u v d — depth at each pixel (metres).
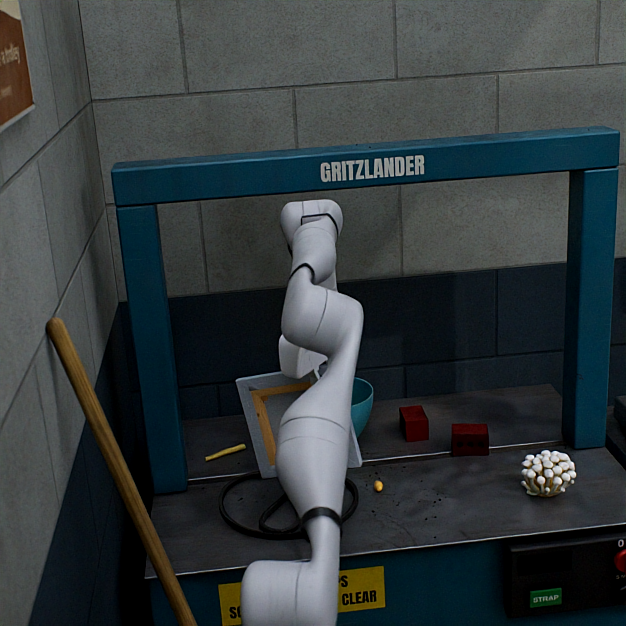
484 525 1.722
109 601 1.613
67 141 1.614
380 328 2.209
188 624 1.454
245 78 1.990
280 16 1.957
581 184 1.791
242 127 2.022
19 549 1.037
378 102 2.037
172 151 2.022
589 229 1.811
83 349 1.582
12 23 1.203
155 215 1.720
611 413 2.300
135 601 1.942
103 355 1.807
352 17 1.974
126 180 1.682
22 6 1.331
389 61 2.012
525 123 2.089
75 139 1.705
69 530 1.324
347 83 2.017
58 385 1.340
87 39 1.929
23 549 1.055
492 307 2.223
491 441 2.028
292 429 1.172
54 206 1.436
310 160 1.707
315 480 1.119
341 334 1.298
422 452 1.999
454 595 1.737
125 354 2.154
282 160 1.702
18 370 1.108
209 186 1.702
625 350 2.300
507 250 2.181
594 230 1.813
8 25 1.178
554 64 2.053
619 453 2.134
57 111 1.541
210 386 2.208
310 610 1.015
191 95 1.988
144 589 2.109
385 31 1.991
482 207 2.141
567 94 2.078
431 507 1.791
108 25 1.925
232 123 2.017
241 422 2.187
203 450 2.065
